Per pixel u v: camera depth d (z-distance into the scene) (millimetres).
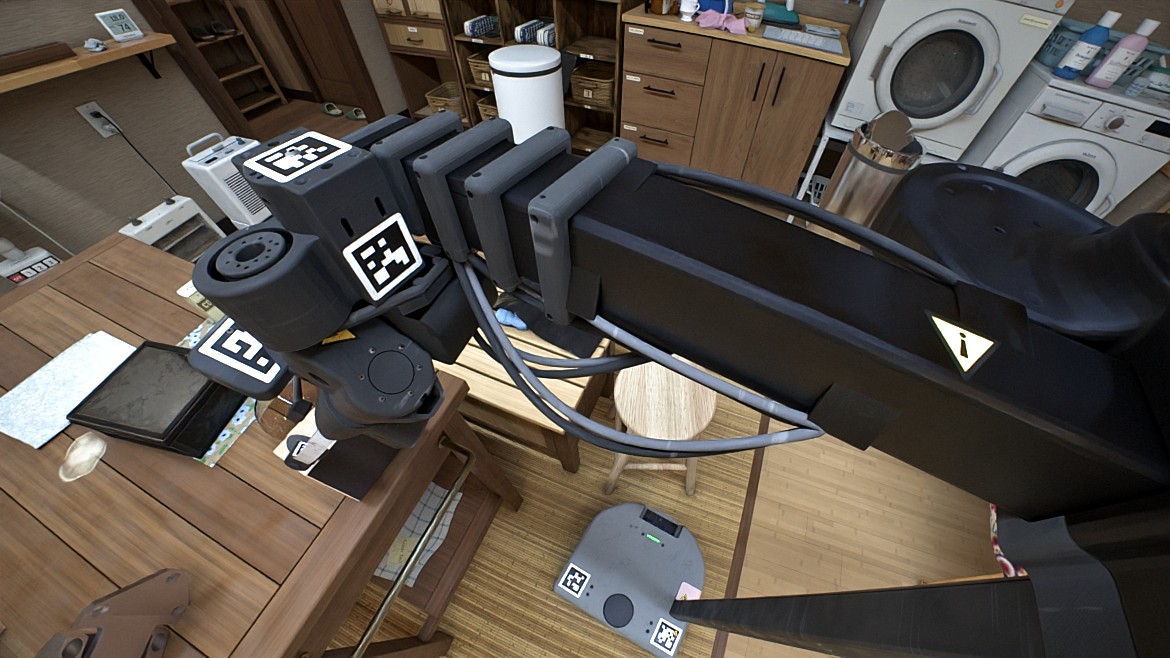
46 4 1065
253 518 434
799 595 319
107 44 1142
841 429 122
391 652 637
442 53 2131
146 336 583
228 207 1549
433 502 946
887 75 1413
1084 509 97
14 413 479
